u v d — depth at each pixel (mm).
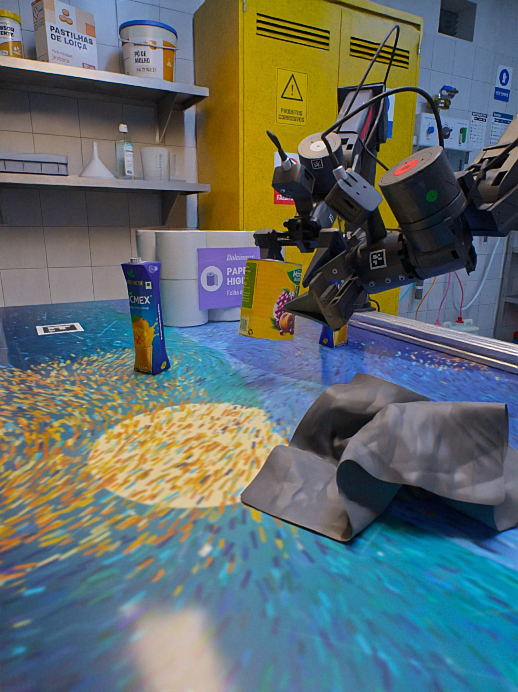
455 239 420
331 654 232
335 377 658
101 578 280
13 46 1576
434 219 409
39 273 1933
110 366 700
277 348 812
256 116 1731
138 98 1946
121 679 218
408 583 278
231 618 252
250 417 518
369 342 860
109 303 1263
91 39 1674
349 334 923
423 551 306
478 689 215
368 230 469
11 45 1571
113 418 512
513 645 237
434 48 2622
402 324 875
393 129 2042
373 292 501
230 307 1028
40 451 436
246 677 219
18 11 1696
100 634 242
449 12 2794
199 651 233
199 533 322
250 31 1646
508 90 2971
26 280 1916
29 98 1774
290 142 1821
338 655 231
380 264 469
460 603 264
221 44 1761
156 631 244
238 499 362
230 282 1008
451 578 283
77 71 1573
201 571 287
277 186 617
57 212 1911
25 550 304
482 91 2872
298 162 1858
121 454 432
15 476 393
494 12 2768
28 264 1906
